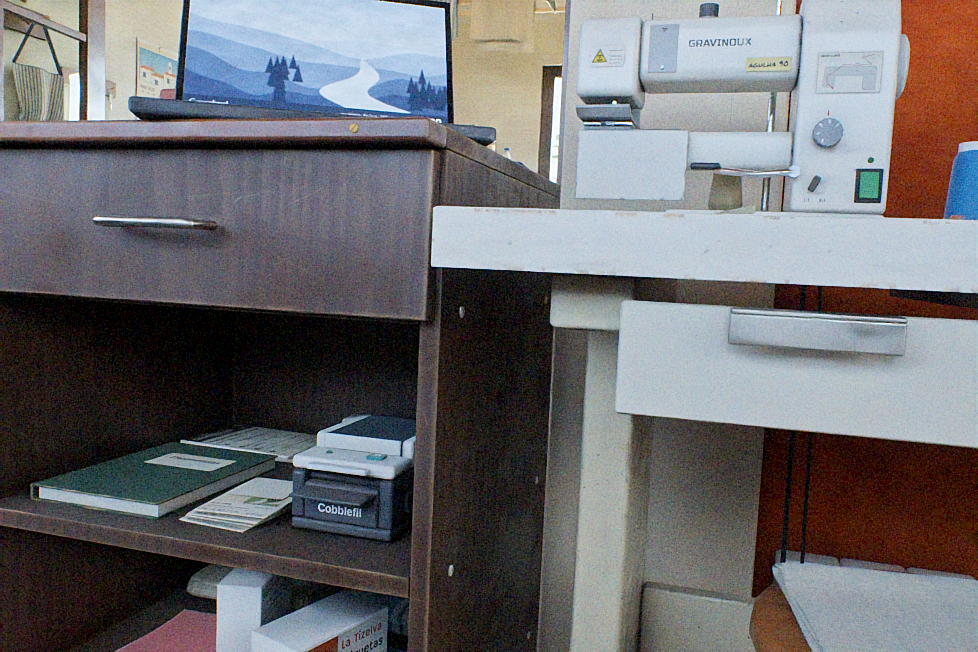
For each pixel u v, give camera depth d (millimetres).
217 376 1140
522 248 504
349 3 925
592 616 674
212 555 710
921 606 651
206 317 1107
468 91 5337
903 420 465
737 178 916
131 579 998
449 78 927
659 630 832
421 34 935
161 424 1033
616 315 542
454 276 657
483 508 785
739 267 467
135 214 688
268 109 654
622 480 659
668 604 828
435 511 651
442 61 931
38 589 861
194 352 1087
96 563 940
